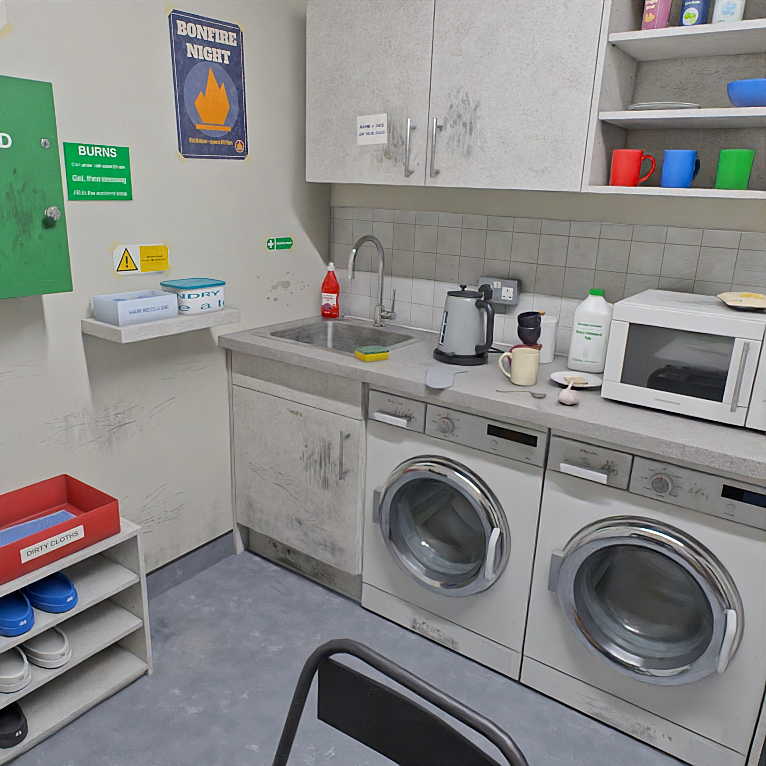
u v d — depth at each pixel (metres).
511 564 1.891
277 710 1.846
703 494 1.533
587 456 1.679
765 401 1.515
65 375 1.879
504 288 2.252
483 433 1.845
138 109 1.900
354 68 2.087
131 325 1.828
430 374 1.926
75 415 1.930
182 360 2.215
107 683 1.858
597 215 2.070
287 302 2.585
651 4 1.651
